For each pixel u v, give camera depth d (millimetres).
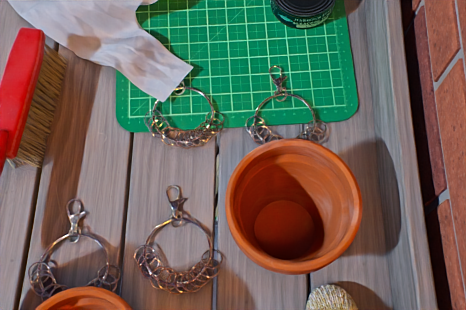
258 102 704
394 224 602
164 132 693
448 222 554
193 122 695
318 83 713
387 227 629
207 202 659
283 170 594
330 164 559
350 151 682
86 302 543
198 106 703
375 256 635
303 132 685
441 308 574
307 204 636
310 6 720
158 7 757
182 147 674
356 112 701
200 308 616
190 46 735
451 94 544
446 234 557
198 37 740
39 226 651
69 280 628
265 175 591
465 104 516
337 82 714
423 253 546
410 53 672
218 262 632
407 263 558
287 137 689
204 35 741
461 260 522
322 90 710
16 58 663
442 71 577
